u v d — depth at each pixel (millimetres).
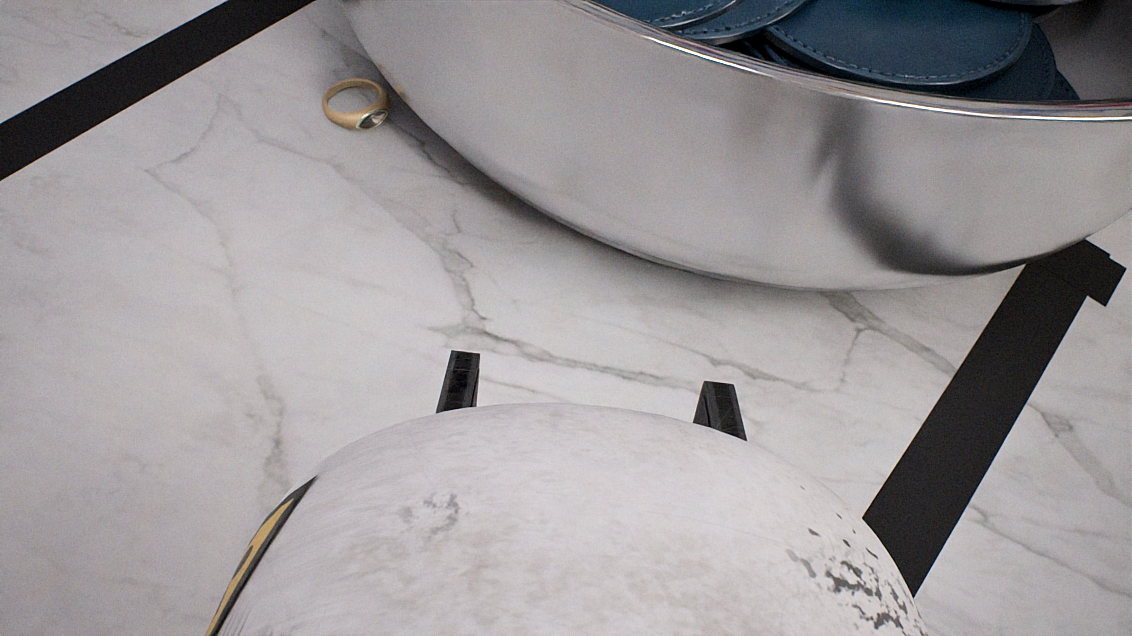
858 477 208
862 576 79
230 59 261
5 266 215
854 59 253
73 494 187
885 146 164
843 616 72
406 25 198
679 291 232
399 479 80
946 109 144
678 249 202
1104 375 231
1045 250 209
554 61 172
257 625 71
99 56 256
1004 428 219
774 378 221
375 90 258
